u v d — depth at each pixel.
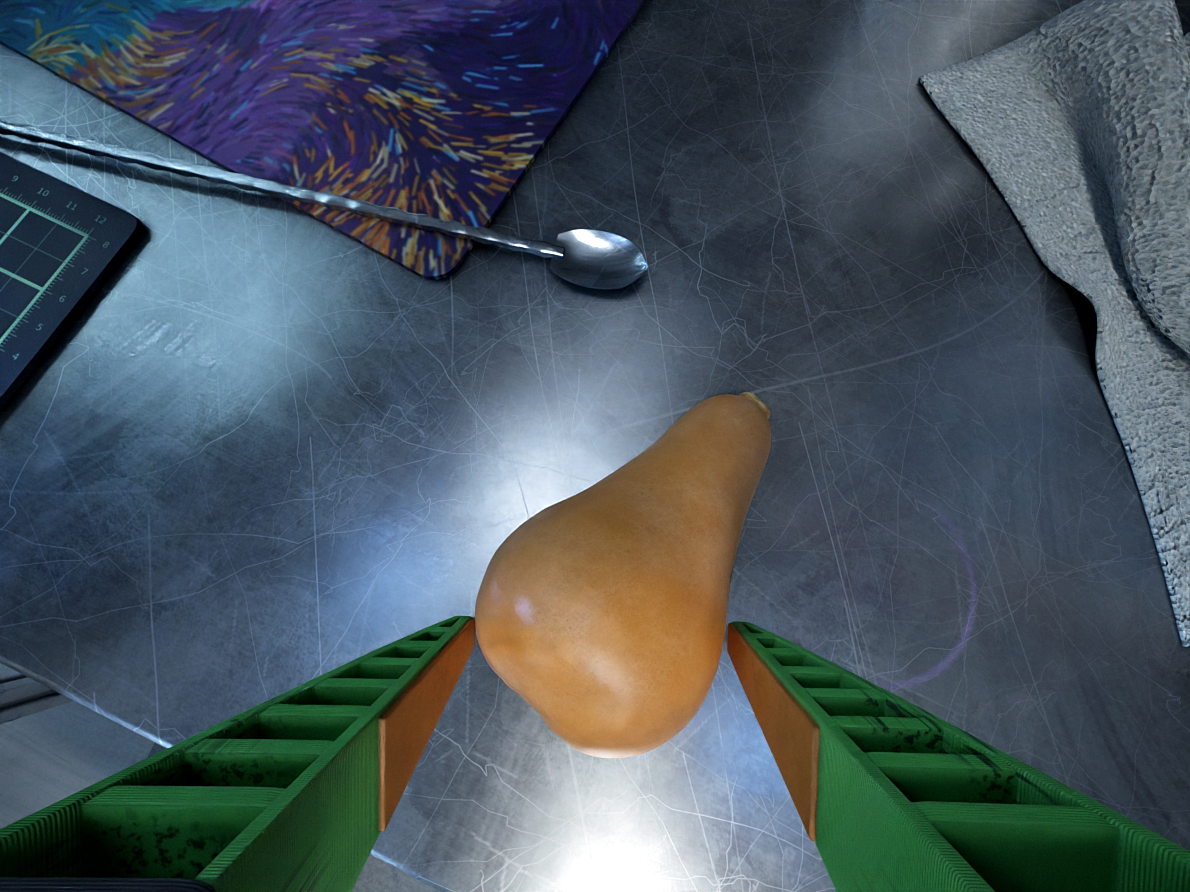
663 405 0.180
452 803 0.151
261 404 0.174
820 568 0.170
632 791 0.154
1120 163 0.189
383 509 0.168
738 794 0.155
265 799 0.057
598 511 0.119
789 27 0.218
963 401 0.185
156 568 0.161
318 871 0.061
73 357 0.175
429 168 0.193
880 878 0.060
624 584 0.104
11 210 0.182
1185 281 0.182
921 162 0.206
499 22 0.208
